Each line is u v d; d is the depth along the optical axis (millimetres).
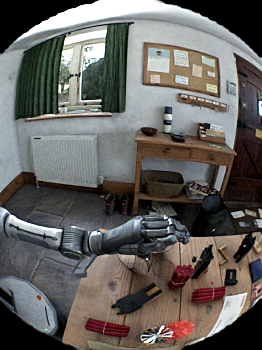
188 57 1232
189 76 1346
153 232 340
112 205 1747
